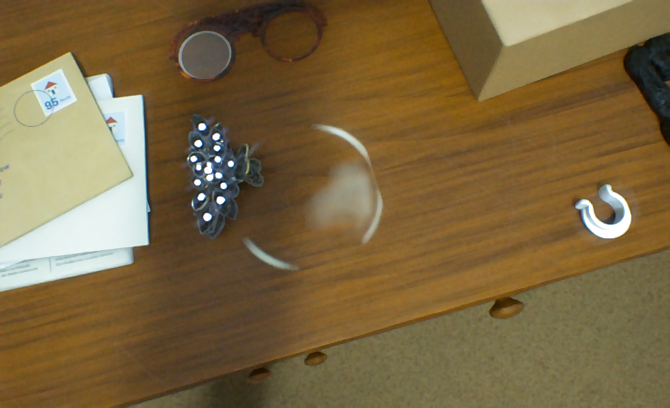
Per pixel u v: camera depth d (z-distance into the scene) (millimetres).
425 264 363
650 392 1183
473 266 362
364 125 387
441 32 402
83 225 364
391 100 391
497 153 379
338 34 404
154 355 356
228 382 1218
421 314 361
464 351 1216
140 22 412
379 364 1216
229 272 367
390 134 385
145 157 387
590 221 356
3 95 385
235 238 372
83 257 363
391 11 407
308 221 373
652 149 376
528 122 384
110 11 415
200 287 365
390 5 408
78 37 411
